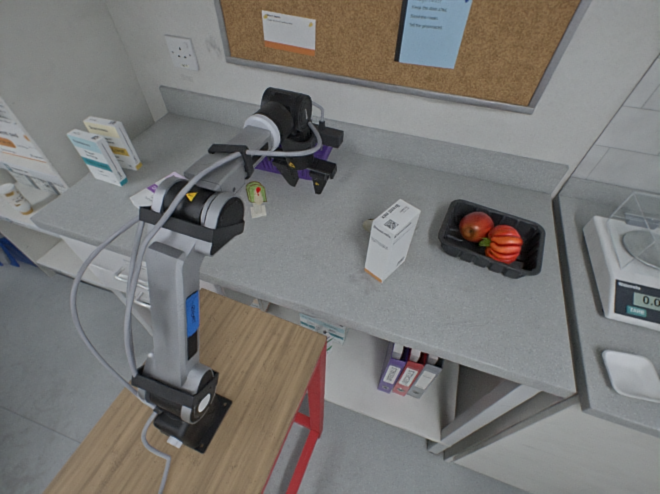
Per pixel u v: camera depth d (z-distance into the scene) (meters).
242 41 0.946
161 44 1.051
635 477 0.794
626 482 0.832
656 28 0.666
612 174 0.883
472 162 0.972
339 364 1.366
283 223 0.874
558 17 0.692
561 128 0.849
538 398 0.773
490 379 1.084
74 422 1.396
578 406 0.646
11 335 1.634
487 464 1.107
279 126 0.498
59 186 1.448
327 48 0.884
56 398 1.454
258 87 1.047
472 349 0.662
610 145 0.835
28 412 1.418
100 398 1.457
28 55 0.863
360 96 0.959
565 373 0.635
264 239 0.837
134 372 0.469
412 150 1.007
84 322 1.683
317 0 0.811
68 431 1.375
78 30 0.959
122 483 0.534
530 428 0.792
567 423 0.712
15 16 0.818
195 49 1.024
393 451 1.347
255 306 1.417
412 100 0.919
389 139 1.005
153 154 1.056
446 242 0.769
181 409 0.473
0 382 1.494
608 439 0.703
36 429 1.378
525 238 0.836
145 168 1.010
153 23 1.009
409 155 1.022
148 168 1.010
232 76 1.049
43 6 0.866
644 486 0.814
